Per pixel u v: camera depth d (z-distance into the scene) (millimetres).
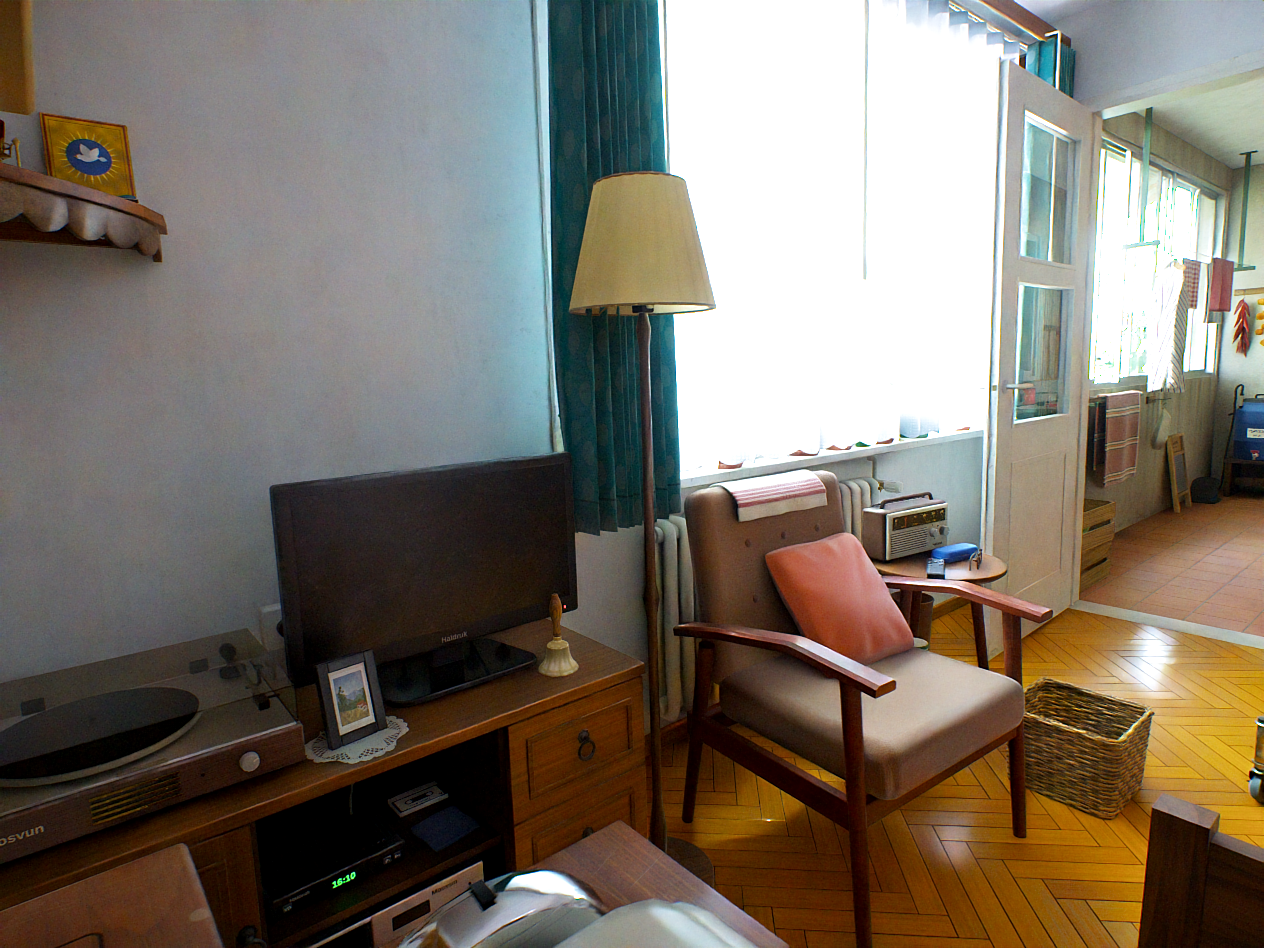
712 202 1902
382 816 1412
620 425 1655
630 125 1625
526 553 1540
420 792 1455
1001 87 2482
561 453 1582
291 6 1413
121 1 1246
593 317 1610
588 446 1609
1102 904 1517
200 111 1332
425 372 1646
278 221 1429
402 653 1383
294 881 1180
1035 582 2982
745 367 2047
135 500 1317
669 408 1781
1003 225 2525
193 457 1369
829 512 1983
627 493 1672
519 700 1340
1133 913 1490
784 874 1639
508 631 1704
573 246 1574
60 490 1247
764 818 1845
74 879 907
